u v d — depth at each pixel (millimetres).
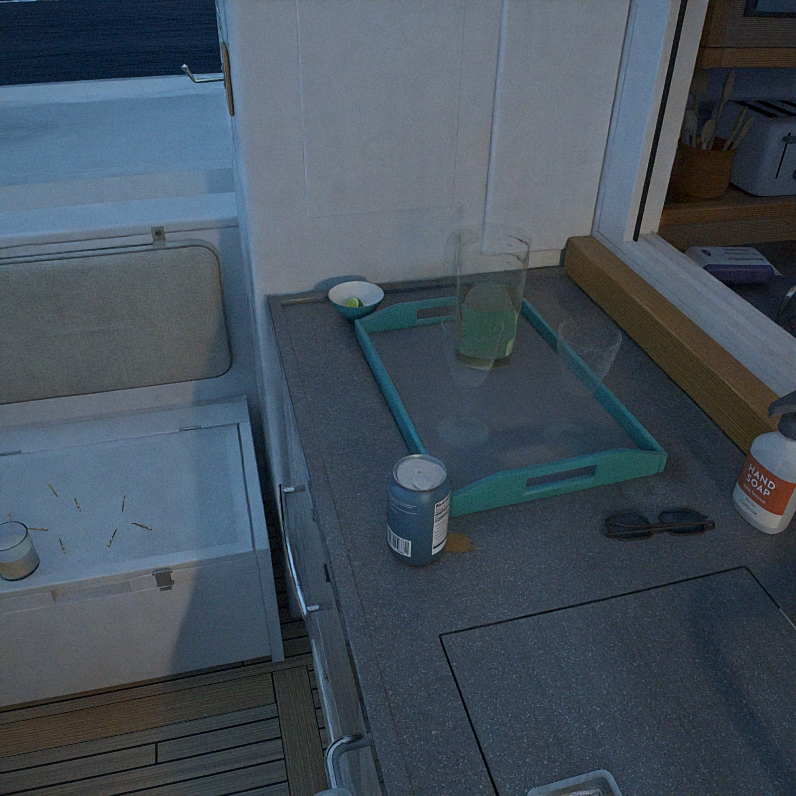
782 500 794
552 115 1208
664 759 608
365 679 659
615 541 816
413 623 721
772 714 642
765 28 1244
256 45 1046
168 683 1660
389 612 732
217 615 1564
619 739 623
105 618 1483
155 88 2362
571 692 660
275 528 2013
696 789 587
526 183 1268
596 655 693
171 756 1518
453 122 1181
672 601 747
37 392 1694
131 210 1657
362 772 879
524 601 746
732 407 955
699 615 733
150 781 1472
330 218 1230
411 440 923
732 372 979
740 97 1691
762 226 1503
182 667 1636
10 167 1719
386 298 1281
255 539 1503
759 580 771
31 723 1566
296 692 1651
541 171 1262
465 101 1173
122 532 1510
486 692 660
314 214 1211
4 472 1653
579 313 1250
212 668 1696
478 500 840
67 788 1453
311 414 1000
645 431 932
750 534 827
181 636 1574
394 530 754
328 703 1327
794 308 1284
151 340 1691
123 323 1654
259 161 1144
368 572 774
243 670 1694
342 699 1013
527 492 860
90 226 1579
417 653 693
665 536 823
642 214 1232
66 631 1476
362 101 1125
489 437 953
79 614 1458
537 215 1310
